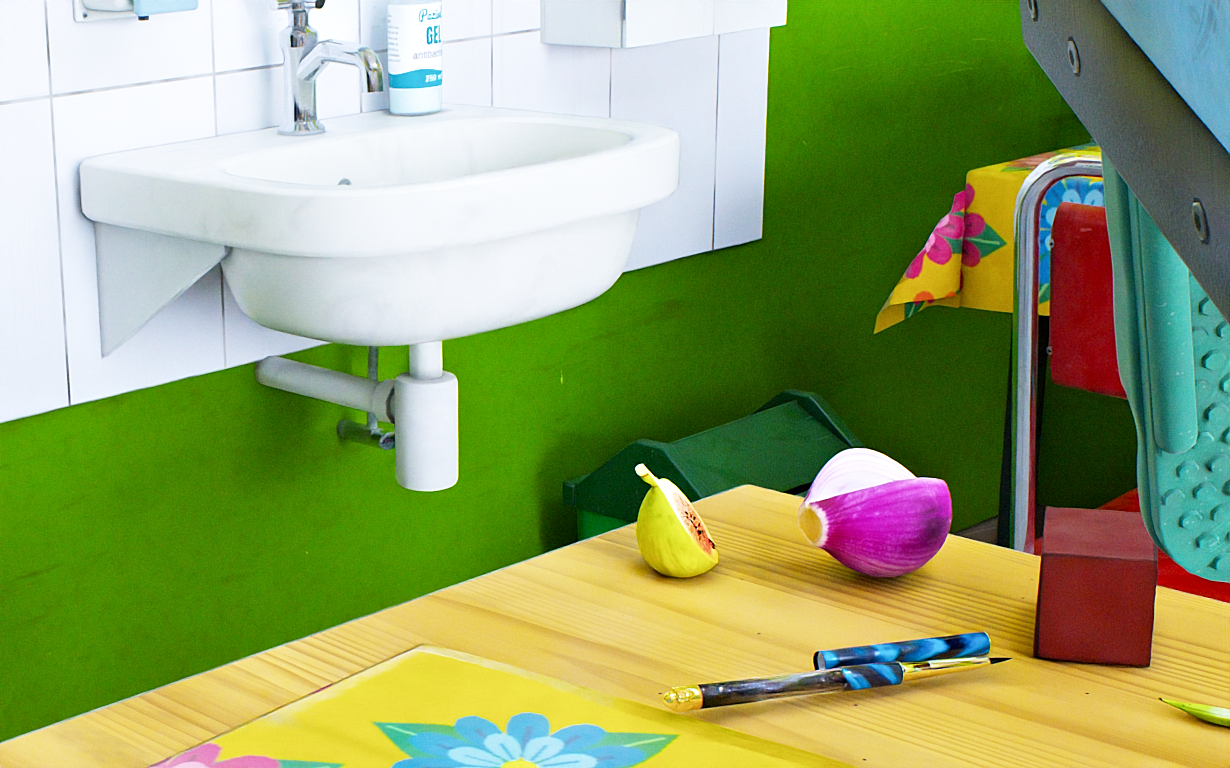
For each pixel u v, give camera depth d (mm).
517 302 1933
